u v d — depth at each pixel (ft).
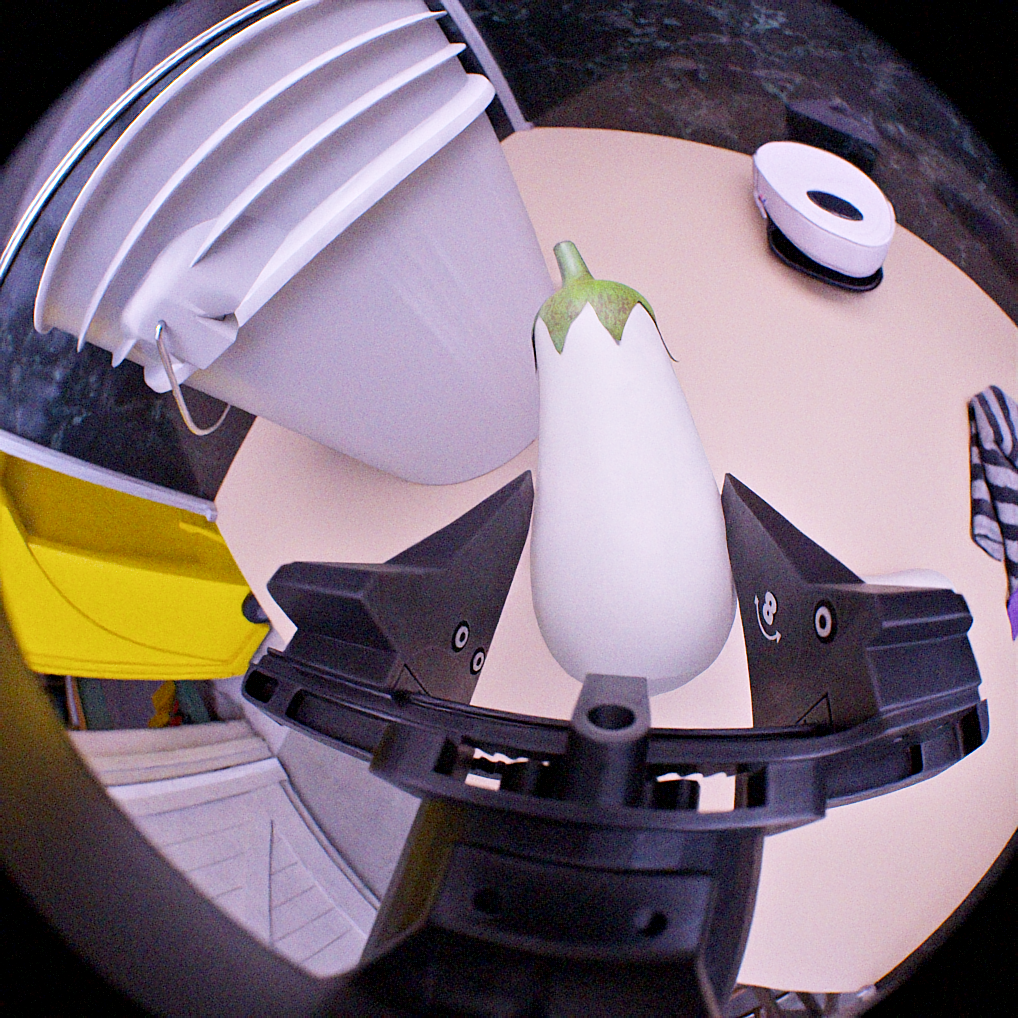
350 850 3.488
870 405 0.800
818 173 0.670
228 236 0.286
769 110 0.722
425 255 0.491
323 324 0.491
